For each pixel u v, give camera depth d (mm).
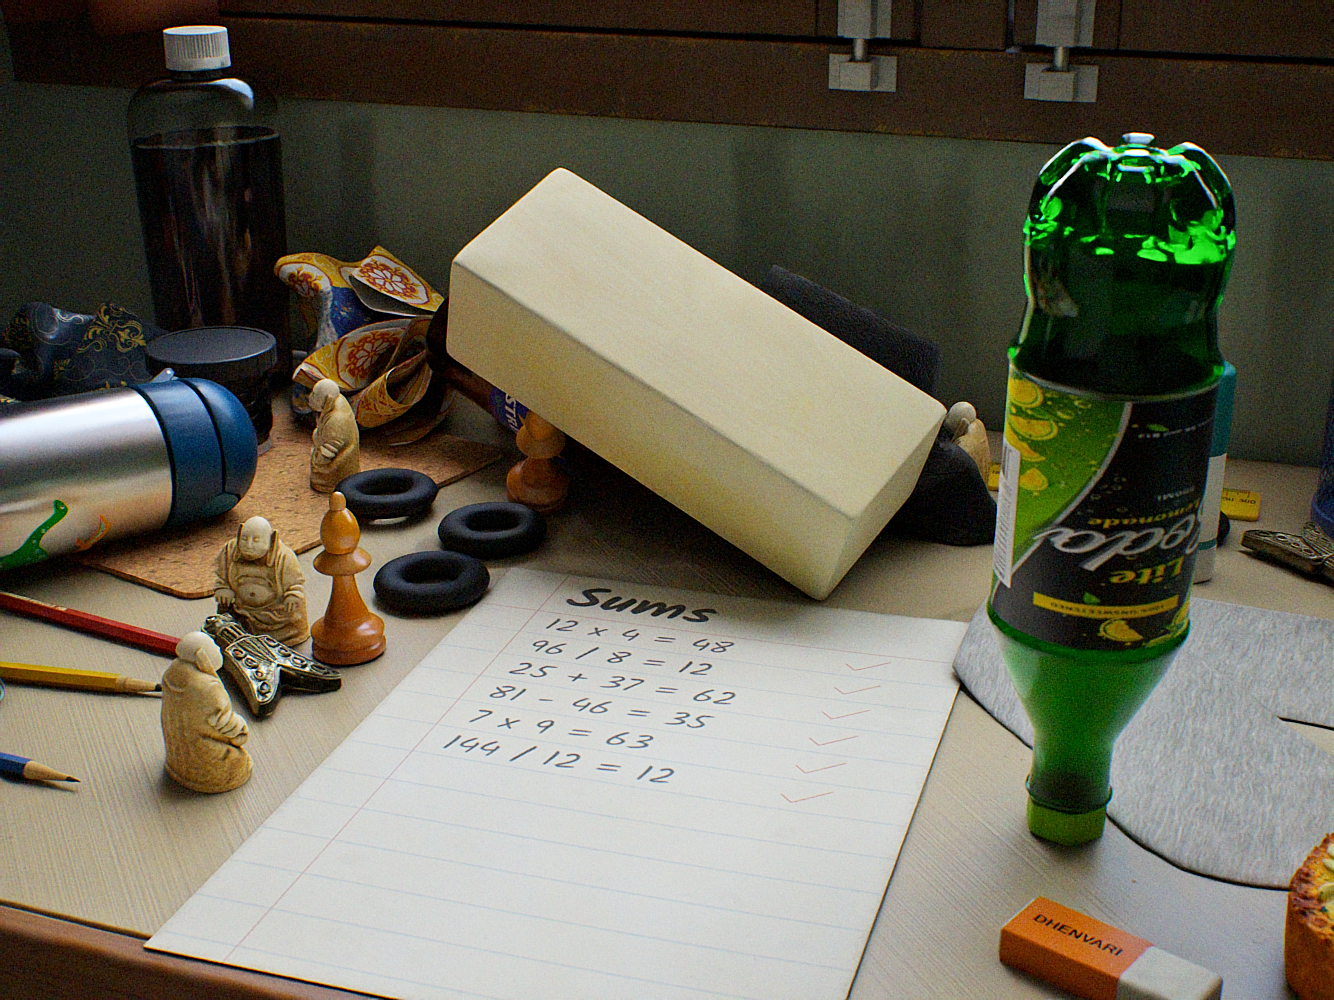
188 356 916
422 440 965
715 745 667
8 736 678
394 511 857
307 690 707
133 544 837
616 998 530
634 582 802
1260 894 577
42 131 1150
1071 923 543
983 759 657
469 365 829
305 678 706
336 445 887
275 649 716
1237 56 894
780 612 772
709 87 975
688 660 731
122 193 1145
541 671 723
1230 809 620
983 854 599
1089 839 605
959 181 953
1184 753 655
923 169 958
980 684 701
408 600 769
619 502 890
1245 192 904
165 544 837
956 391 995
